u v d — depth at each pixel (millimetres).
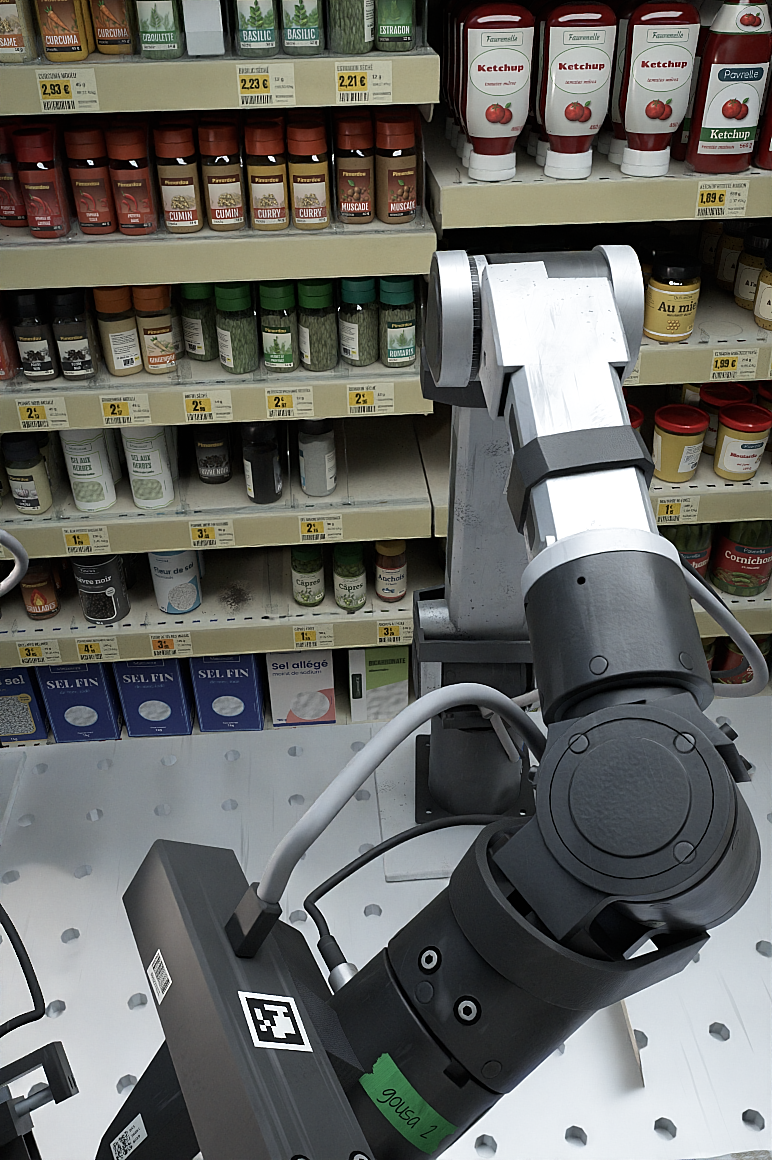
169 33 997
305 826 269
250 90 997
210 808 747
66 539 1290
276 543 1315
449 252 444
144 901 299
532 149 1188
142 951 291
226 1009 255
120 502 1333
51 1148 547
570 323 405
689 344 1219
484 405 510
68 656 1402
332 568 1521
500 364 396
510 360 396
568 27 1015
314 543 1316
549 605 336
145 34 997
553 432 376
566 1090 569
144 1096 344
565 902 283
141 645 1402
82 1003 618
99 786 767
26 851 716
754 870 318
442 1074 285
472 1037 284
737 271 1299
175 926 281
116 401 1184
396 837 394
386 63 995
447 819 397
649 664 309
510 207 1086
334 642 1424
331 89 1003
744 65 1043
